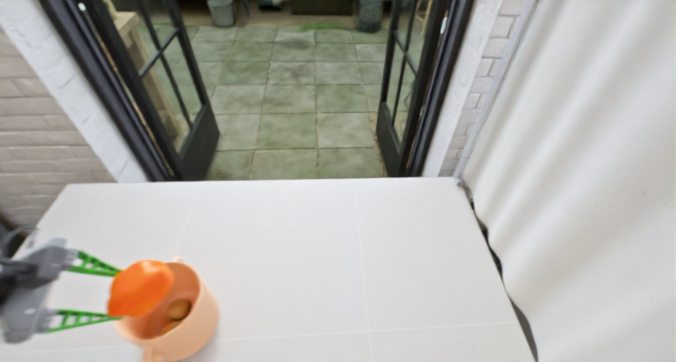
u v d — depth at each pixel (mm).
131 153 1398
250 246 828
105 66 1180
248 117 2524
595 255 542
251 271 780
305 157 2235
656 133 423
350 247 841
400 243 857
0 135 1084
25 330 384
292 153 2257
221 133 2371
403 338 690
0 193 1283
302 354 659
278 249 826
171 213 887
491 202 866
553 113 634
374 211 928
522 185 730
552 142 628
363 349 671
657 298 427
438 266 815
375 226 891
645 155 440
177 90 1701
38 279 372
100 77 1168
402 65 1712
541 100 654
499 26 966
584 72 559
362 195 968
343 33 3745
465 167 983
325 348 669
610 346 496
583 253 561
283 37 3586
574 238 570
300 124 2493
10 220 1408
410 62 1576
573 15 568
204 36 3501
